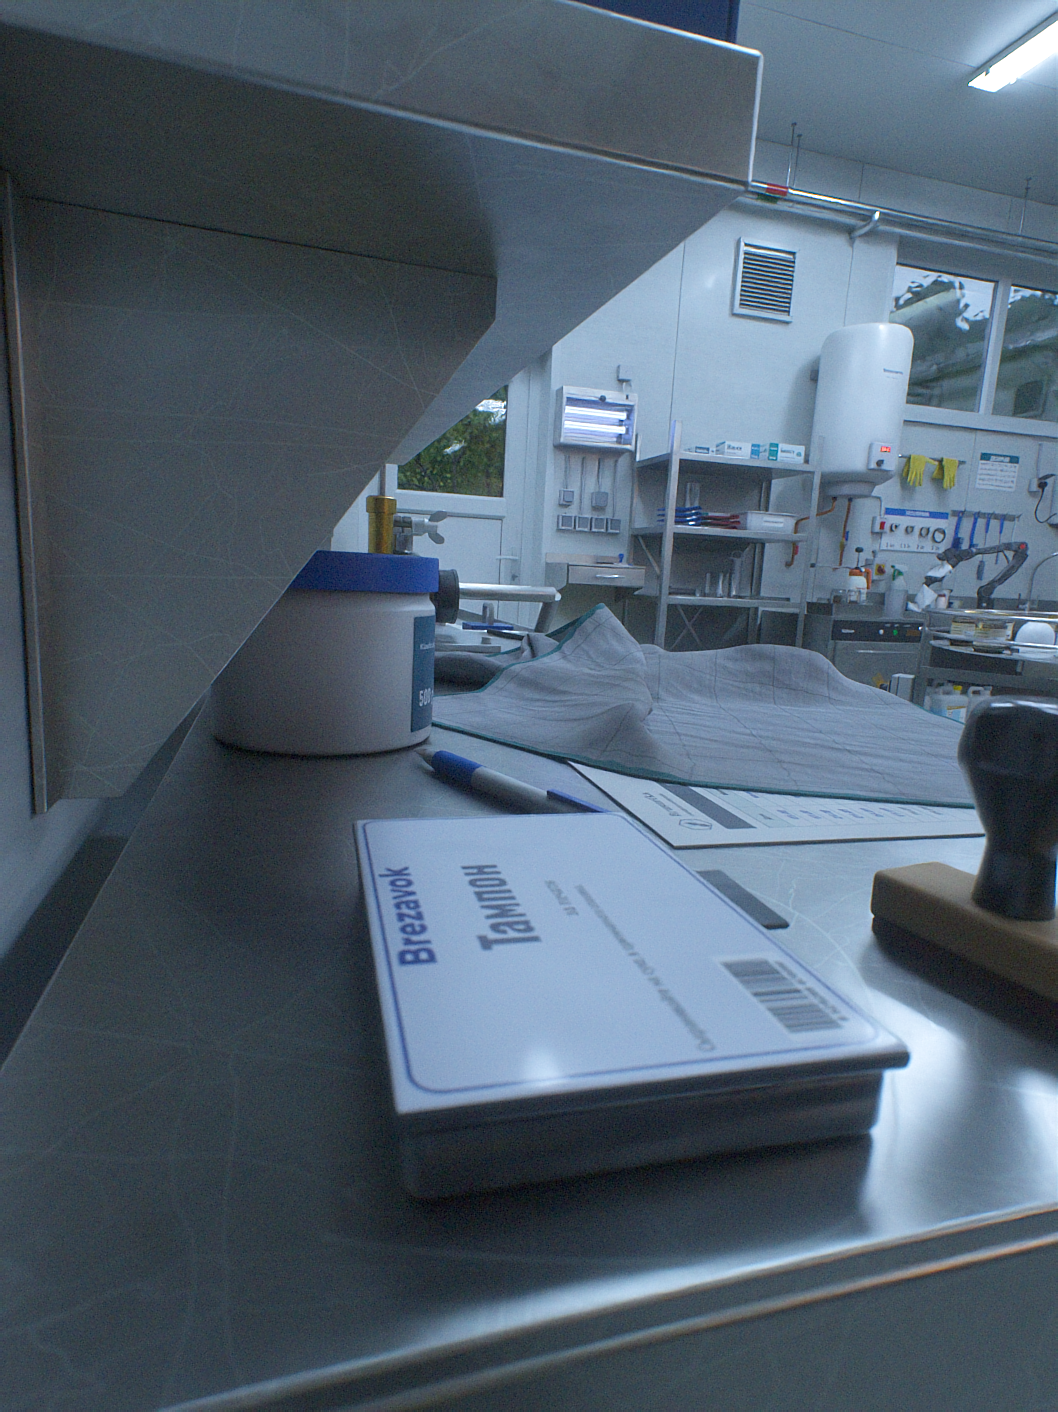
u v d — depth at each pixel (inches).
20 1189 4.14
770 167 161.15
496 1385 3.53
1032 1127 5.02
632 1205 4.21
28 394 8.11
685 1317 3.77
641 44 6.69
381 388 9.45
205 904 7.55
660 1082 4.30
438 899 6.42
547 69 6.51
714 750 15.10
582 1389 3.67
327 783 11.86
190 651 9.34
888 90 142.72
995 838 6.75
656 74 6.77
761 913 6.58
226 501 9.18
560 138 6.63
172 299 8.68
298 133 6.65
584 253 8.75
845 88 142.60
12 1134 4.52
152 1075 5.06
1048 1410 6.24
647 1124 4.38
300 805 10.73
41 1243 3.83
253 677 13.22
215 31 5.83
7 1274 3.67
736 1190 4.36
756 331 166.35
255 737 13.37
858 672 158.64
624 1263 3.86
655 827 10.42
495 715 17.77
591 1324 3.62
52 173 7.64
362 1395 3.33
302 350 9.14
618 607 168.15
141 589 9.08
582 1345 3.64
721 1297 3.82
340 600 13.10
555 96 6.57
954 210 174.72
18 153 7.30
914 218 163.78
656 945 5.82
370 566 13.07
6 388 7.96
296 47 5.99
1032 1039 6.01
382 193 7.61
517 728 16.33
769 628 175.32
